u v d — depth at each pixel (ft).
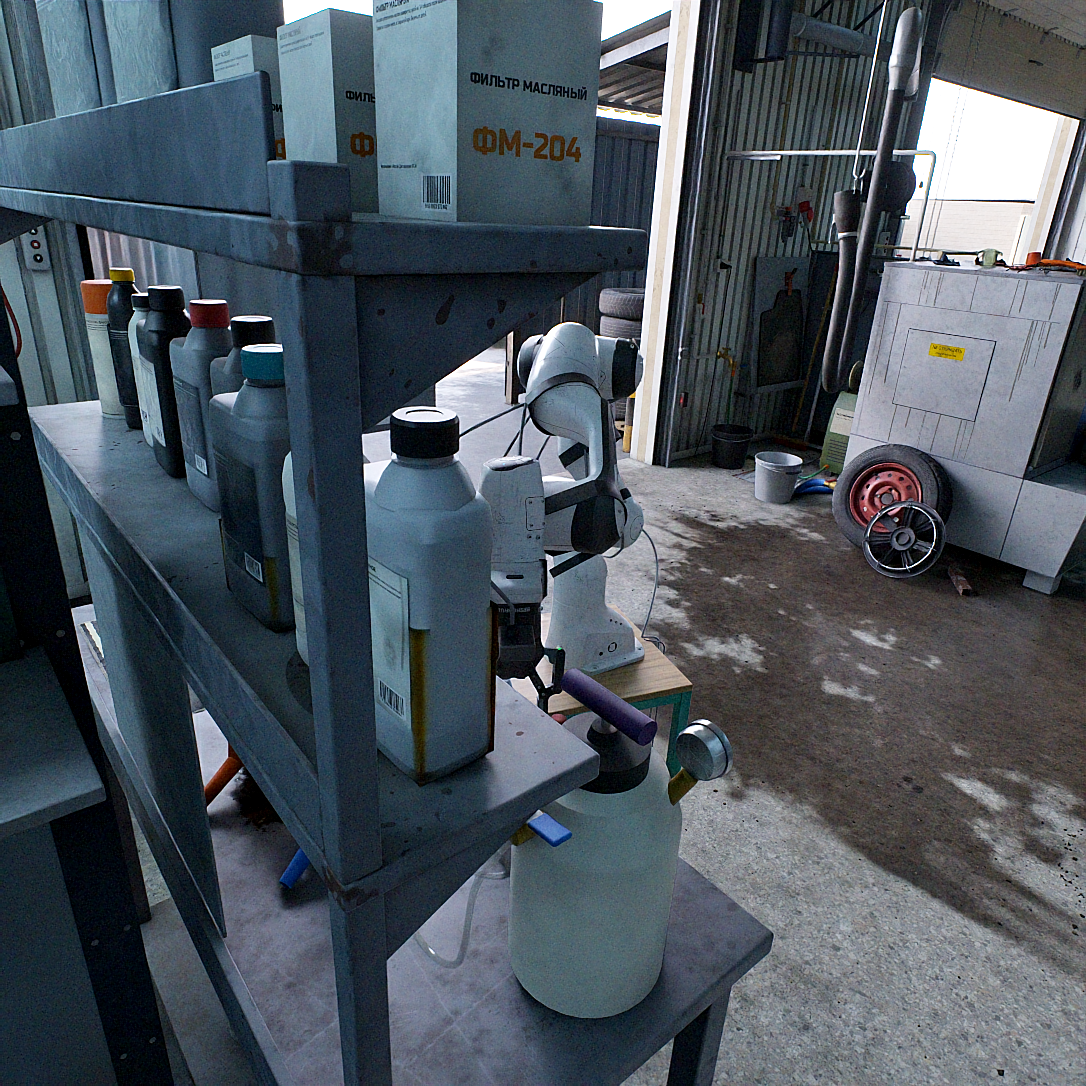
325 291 0.998
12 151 2.334
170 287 3.069
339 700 1.230
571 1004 2.401
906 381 13.195
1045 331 11.468
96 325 3.831
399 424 1.395
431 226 1.057
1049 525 11.984
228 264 8.373
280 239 0.980
